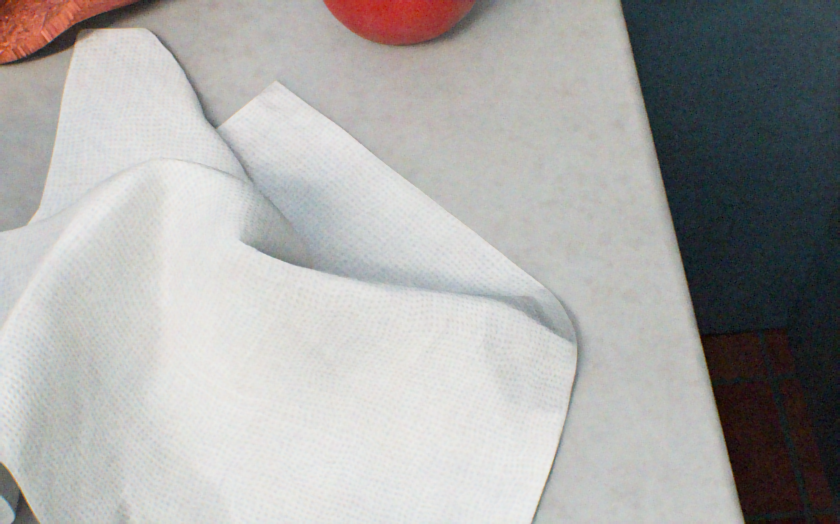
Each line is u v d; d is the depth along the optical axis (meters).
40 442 0.472
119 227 0.505
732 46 1.354
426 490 0.517
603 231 0.572
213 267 0.491
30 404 0.470
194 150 0.573
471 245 0.566
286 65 0.609
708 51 1.356
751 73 1.389
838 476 1.652
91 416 0.499
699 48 1.351
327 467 0.519
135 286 0.515
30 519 0.512
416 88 0.604
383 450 0.521
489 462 0.522
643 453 0.527
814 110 1.447
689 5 1.302
